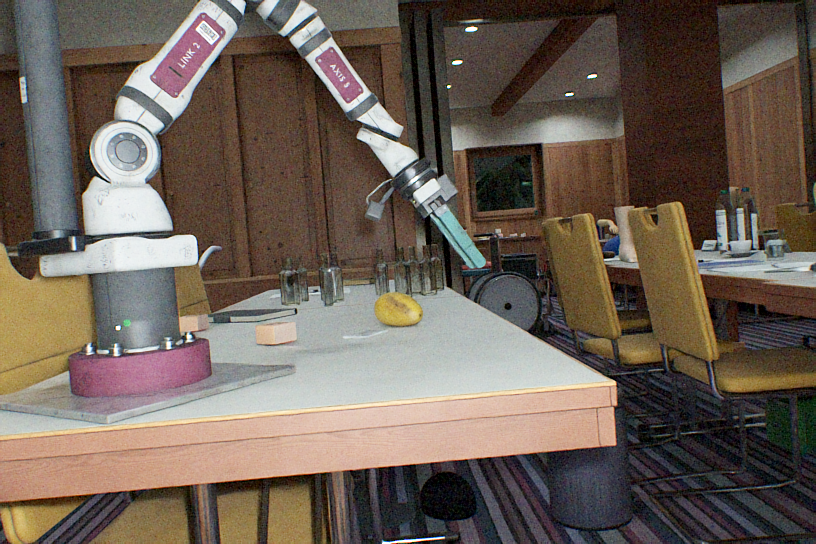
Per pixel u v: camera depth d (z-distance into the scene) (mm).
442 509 2302
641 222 2191
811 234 3838
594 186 10388
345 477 789
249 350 1220
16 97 4230
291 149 4302
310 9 1009
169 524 1186
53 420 772
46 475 722
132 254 844
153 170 894
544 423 741
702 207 4368
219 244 4301
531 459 2859
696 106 4348
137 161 875
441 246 5184
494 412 735
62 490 723
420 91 5146
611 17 6465
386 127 1057
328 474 789
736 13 6660
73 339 1263
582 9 5680
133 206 864
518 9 5660
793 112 6028
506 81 8779
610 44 7413
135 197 865
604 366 4275
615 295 9483
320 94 4303
